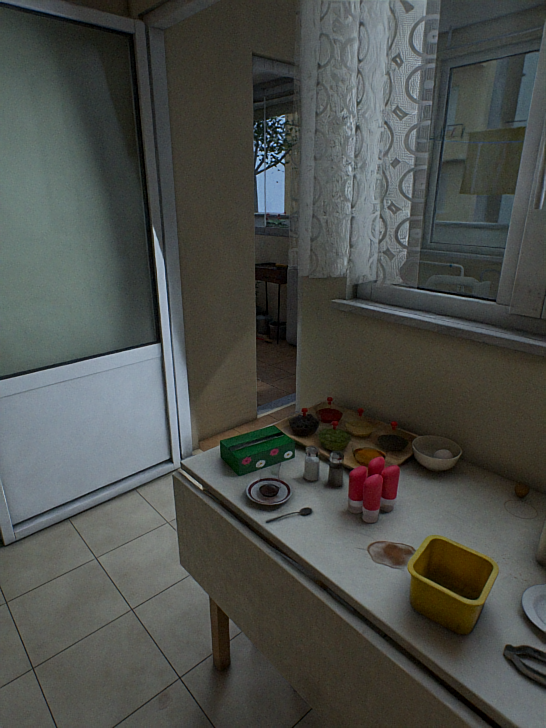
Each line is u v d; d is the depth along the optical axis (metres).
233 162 2.435
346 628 0.779
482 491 1.072
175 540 1.982
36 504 2.011
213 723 1.294
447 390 1.204
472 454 1.192
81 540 1.981
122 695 1.366
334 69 1.000
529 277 1.019
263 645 1.023
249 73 2.359
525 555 0.881
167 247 2.182
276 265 4.566
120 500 2.242
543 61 0.925
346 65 0.987
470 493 1.065
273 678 1.415
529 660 0.682
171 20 1.805
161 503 2.220
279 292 4.481
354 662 0.785
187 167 2.270
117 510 2.171
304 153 1.077
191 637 1.546
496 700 0.628
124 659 1.472
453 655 0.689
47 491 2.031
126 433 2.234
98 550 1.925
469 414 1.172
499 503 1.030
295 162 1.192
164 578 1.785
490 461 1.159
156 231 2.048
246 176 2.512
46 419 1.945
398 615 0.755
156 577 1.789
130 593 1.717
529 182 0.993
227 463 1.179
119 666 1.450
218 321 2.646
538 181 0.917
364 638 0.749
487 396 1.125
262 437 1.252
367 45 0.899
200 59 2.170
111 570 1.823
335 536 0.930
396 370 1.311
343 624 0.783
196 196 2.344
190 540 1.195
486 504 1.027
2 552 1.914
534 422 1.054
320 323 1.496
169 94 2.042
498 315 1.109
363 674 0.773
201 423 2.763
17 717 1.308
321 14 0.937
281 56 2.458
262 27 2.339
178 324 2.334
